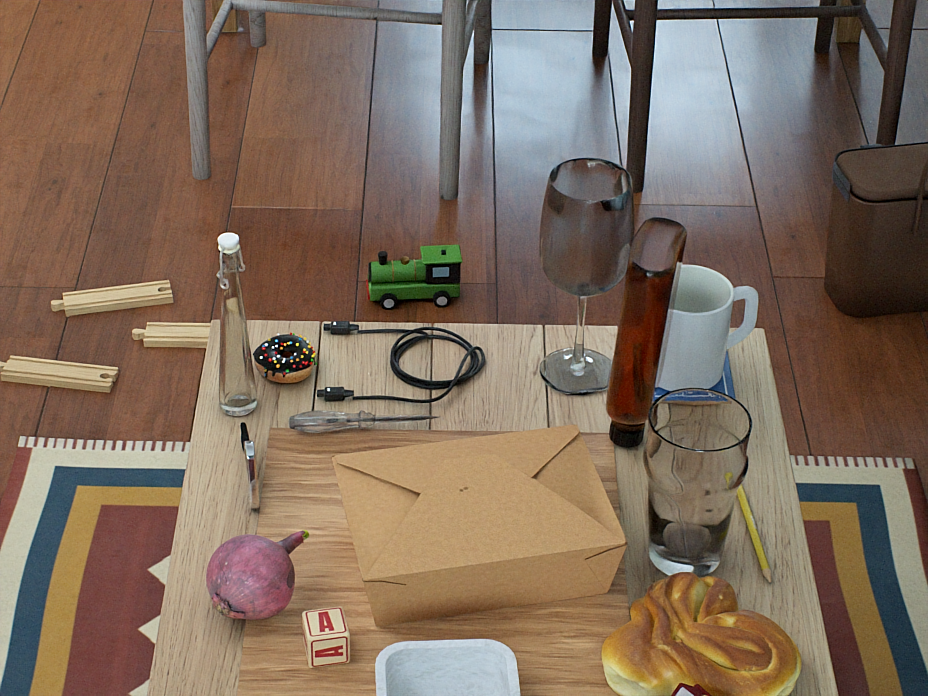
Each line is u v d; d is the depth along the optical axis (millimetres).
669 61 3312
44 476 2431
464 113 3164
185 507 1776
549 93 3220
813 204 2967
